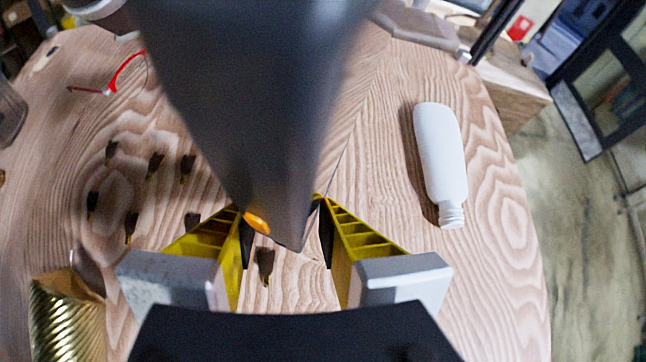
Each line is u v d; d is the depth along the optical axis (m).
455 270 0.195
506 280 0.201
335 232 0.092
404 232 0.202
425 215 0.215
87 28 0.210
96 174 0.142
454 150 0.229
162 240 0.143
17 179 0.088
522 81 1.043
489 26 0.315
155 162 0.164
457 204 0.203
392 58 0.321
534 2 1.183
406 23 0.803
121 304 0.105
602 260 1.227
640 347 0.299
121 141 0.165
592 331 0.906
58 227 0.103
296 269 0.165
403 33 0.793
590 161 1.687
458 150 0.232
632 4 0.997
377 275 0.057
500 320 0.178
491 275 0.200
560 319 0.921
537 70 2.375
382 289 0.055
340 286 0.080
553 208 1.312
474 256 0.207
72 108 0.154
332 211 0.105
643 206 1.530
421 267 0.062
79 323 0.058
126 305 0.107
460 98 0.318
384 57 0.317
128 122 0.175
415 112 0.254
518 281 0.203
